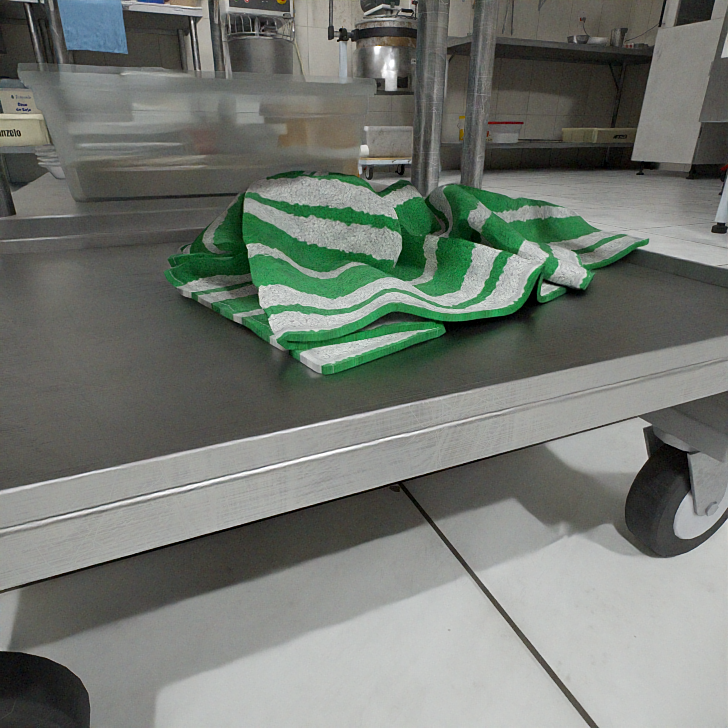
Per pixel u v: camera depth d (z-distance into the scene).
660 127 3.641
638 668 0.313
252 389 0.216
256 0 2.871
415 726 0.282
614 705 0.293
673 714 0.288
